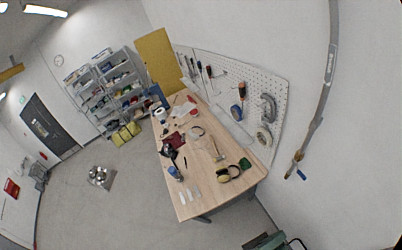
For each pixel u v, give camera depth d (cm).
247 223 125.8
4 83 114.0
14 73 104.2
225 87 87.5
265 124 62.0
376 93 9.3
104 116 350.7
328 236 27.1
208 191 93.4
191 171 111.0
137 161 258.8
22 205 131.0
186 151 128.6
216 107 119.9
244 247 102.7
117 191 214.6
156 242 133.4
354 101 16.5
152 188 203.9
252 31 41.1
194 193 95.4
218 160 109.1
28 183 209.3
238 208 144.5
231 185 91.2
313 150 37.3
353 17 7.5
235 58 62.5
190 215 82.9
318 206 37.6
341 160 24.2
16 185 145.1
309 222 45.3
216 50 75.9
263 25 34.6
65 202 213.4
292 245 72.3
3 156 125.7
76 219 173.4
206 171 106.7
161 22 165.9
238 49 56.0
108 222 166.3
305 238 49.7
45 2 75.1
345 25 10.7
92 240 137.0
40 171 300.2
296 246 64.1
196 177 105.4
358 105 15.5
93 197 213.8
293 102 40.3
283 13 24.8
